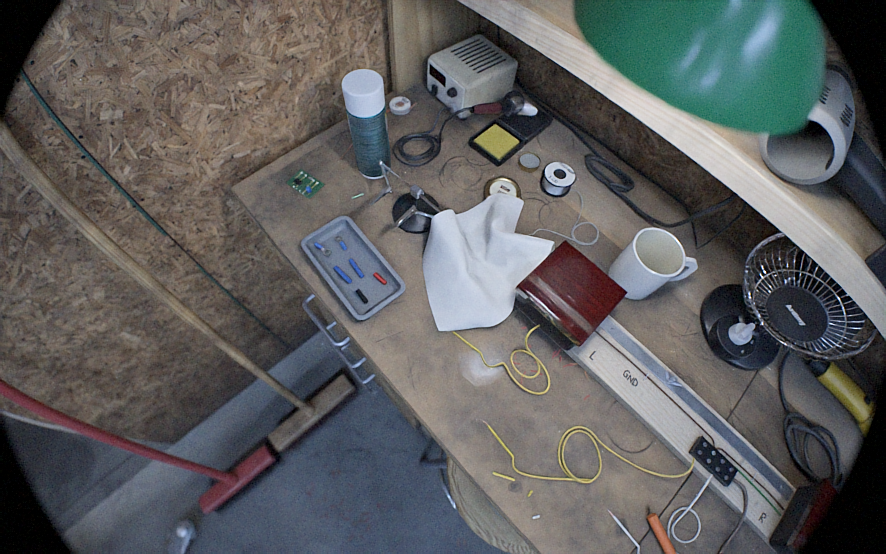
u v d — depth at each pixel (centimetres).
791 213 34.1
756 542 47.5
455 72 72.8
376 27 72.0
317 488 128.0
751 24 14.5
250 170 75.6
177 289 83.2
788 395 57.0
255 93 64.6
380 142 65.0
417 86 83.7
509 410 55.5
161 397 106.3
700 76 16.1
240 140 69.1
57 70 40.5
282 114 71.6
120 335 79.4
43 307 60.7
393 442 135.4
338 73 73.8
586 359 57.1
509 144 75.1
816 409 55.9
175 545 108.6
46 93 41.2
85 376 79.0
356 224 68.1
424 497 128.1
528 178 73.7
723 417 55.5
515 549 69.3
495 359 58.6
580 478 51.8
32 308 58.9
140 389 96.8
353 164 73.8
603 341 58.4
